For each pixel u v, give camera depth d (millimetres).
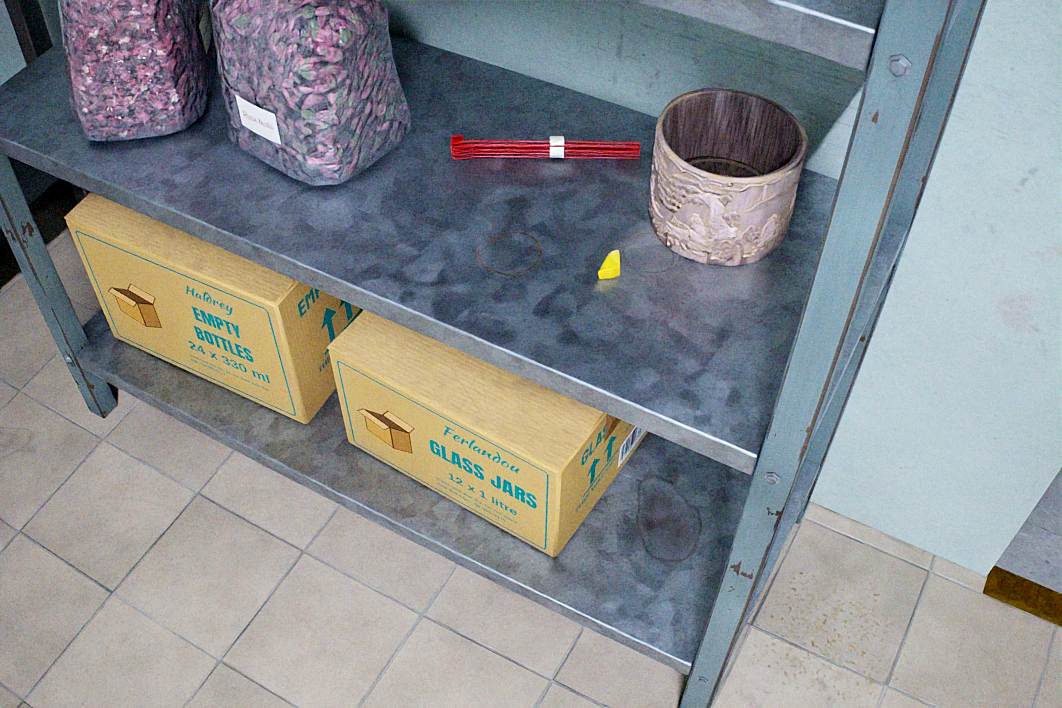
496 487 1289
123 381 1514
